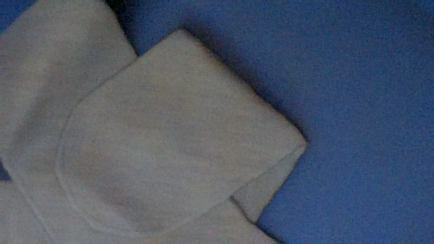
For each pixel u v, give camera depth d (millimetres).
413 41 431
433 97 424
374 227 410
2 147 400
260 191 412
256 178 407
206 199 405
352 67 429
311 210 412
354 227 410
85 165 409
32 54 399
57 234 407
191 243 403
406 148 418
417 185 414
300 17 435
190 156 409
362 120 422
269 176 414
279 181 414
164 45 423
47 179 411
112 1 411
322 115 423
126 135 413
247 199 412
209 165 408
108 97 422
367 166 417
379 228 409
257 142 410
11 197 414
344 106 424
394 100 424
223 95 415
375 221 410
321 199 413
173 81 420
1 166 420
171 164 409
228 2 438
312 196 414
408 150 418
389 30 433
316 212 412
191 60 419
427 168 416
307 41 432
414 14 435
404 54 430
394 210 411
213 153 410
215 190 406
